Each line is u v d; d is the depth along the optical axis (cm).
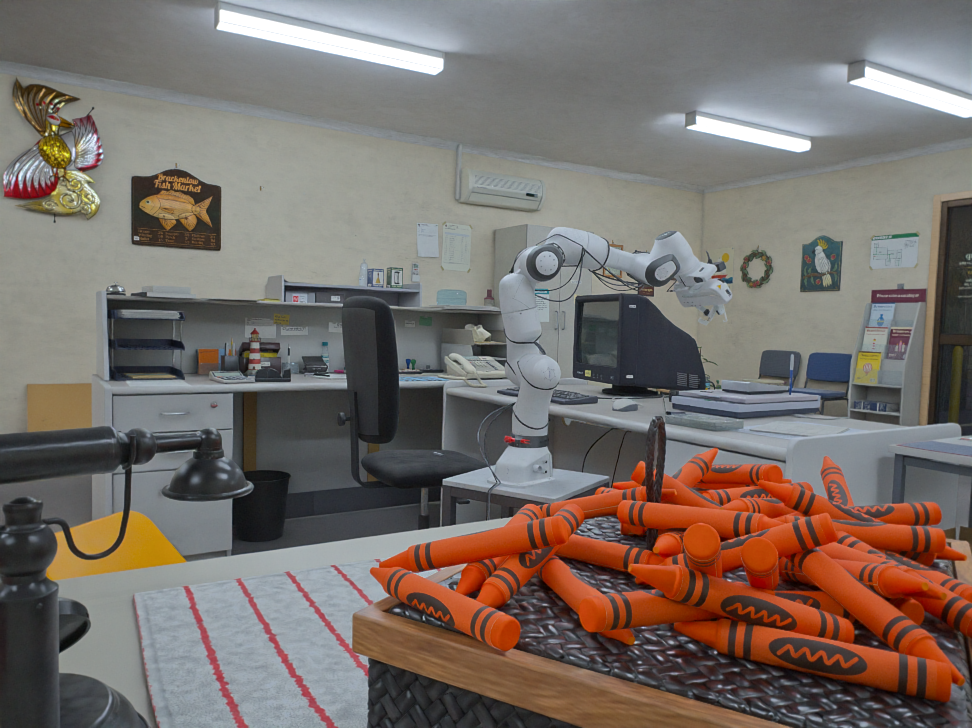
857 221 678.1
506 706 30.8
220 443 45.5
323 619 63.1
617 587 38.3
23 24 413.4
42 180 489.2
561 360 672.8
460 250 670.4
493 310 390.1
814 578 34.1
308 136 589.5
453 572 40.4
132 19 402.4
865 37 398.3
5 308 489.3
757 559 28.9
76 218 507.6
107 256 519.3
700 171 746.8
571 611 34.7
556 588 35.9
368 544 86.1
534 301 219.6
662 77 471.5
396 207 634.2
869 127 570.7
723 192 808.9
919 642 28.7
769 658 29.2
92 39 433.4
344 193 608.6
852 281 682.8
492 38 415.3
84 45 443.5
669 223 807.6
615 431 329.4
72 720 41.5
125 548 172.9
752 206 776.6
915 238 633.4
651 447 42.2
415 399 397.5
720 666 29.4
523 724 30.4
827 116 545.2
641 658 30.0
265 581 71.7
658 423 42.7
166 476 276.5
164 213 532.3
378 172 623.2
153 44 438.8
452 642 31.6
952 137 591.9
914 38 397.6
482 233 681.7
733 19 380.5
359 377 257.0
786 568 38.9
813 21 380.0
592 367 322.5
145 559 174.7
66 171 495.3
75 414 503.7
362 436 261.9
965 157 599.1
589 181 744.4
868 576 32.6
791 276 737.5
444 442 335.1
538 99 524.9
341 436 376.4
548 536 35.4
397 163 631.9
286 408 360.2
